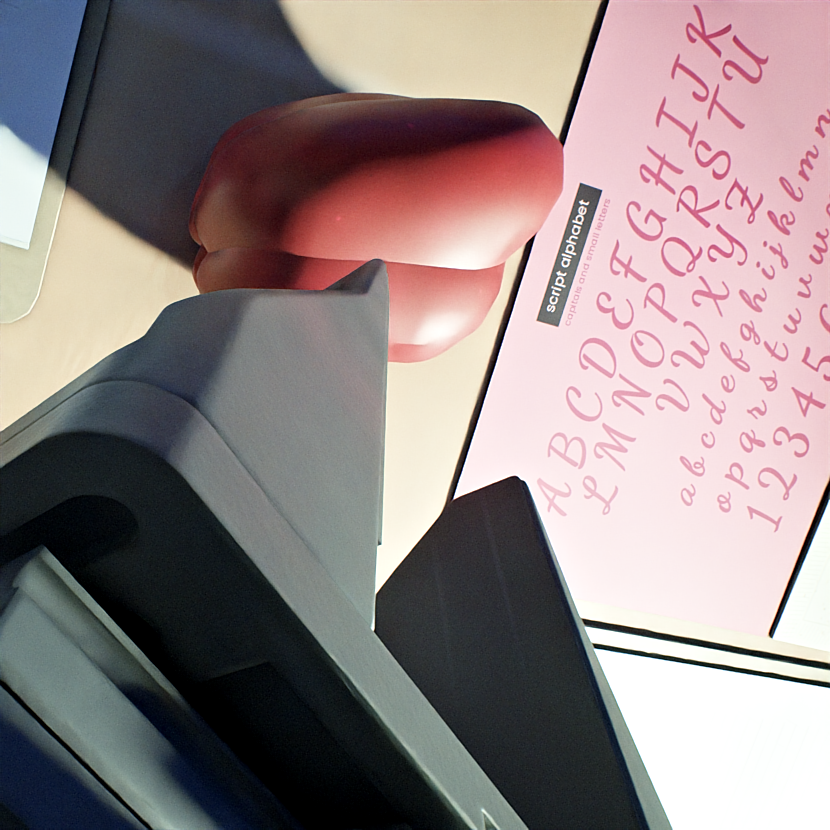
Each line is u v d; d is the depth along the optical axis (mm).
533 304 237
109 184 208
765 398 260
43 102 196
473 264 161
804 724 288
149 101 206
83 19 196
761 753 287
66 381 217
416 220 153
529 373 242
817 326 258
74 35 194
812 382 261
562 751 75
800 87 239
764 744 286
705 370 254
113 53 202
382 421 58
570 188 232
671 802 283
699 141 237
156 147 208
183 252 215
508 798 75
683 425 256
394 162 149
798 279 253
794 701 284
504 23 219
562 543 257
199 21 204
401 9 213
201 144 210
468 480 245
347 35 212
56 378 216
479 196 151
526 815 73
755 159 241
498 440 244
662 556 266
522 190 153
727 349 254
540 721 79
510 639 90
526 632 89
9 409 215
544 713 79
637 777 72
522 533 102
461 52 219
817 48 238
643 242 240
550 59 224
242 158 162
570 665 82
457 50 218
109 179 208
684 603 271
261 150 159
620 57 226
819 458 267
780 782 291
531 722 80
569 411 247
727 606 274
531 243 234
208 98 208
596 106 228
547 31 222
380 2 212
